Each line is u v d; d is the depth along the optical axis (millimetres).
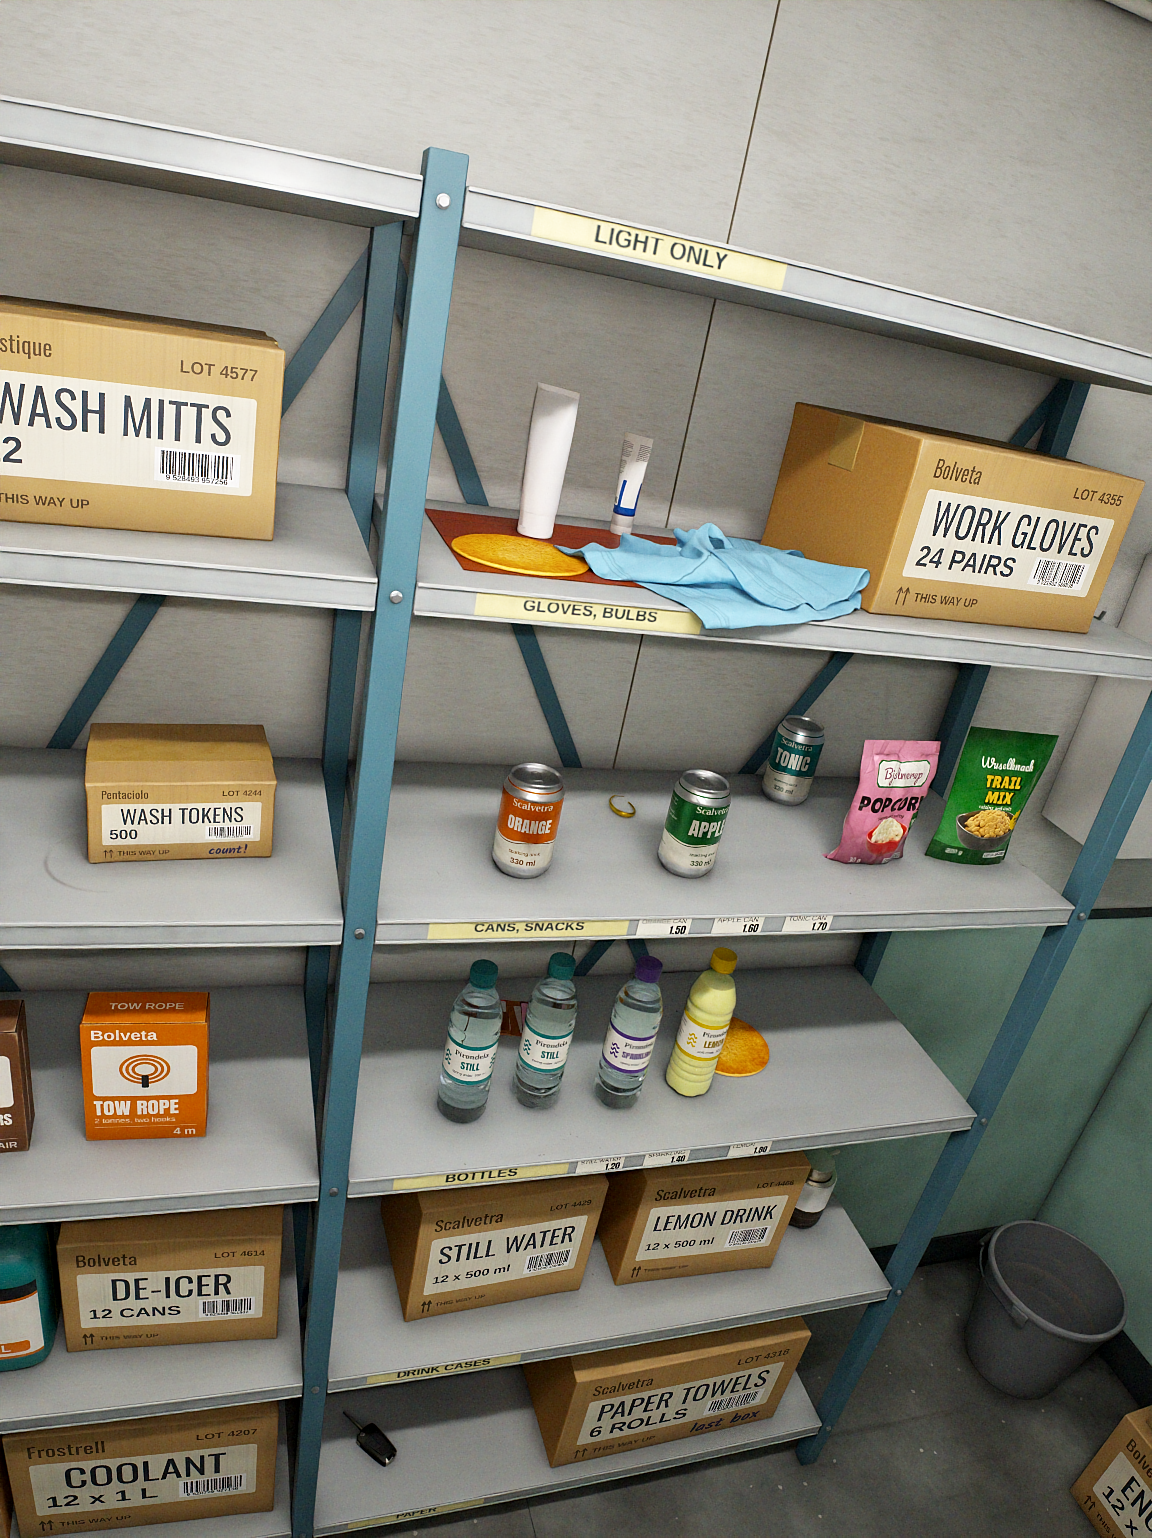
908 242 1170
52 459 768
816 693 1423
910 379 1252
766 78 1045
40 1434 1236
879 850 1243
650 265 760
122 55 883
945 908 1188
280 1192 1091
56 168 833
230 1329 1275
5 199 907
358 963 979
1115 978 1948
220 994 1349
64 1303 1187
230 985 1375
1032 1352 1881
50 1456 1257
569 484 1191
